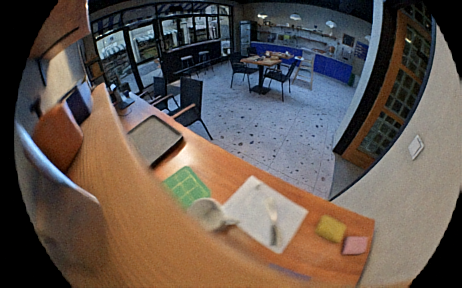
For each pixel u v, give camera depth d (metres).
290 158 1.582
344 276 0.144
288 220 0.337
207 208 0.341
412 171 0.181
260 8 3.993
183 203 0.378
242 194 0.410
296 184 1.321
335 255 0.216
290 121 2.117
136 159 0.069
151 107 1.152
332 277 0.159
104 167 0.061
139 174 0.061
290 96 2.775
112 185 0.053
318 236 0.281
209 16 3.480
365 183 0.541
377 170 0.464
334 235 0.254
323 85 3.473
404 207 0.155
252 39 4.907
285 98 2.697
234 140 1.826
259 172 0.471
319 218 0.325
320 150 1.650
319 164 1.487
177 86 3.386
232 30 4.780
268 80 3.464
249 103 2.530
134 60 2.368
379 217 0.276
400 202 0.190
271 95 2.784
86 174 0.053
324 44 3.700
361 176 0.617
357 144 1.261
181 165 0.492
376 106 0.877
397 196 0.224
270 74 2.574
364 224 0.259
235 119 2.166
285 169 1.471
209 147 0.561
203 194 0.406
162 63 3.155
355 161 1.387
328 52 3.484
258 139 1.832
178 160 0.510
